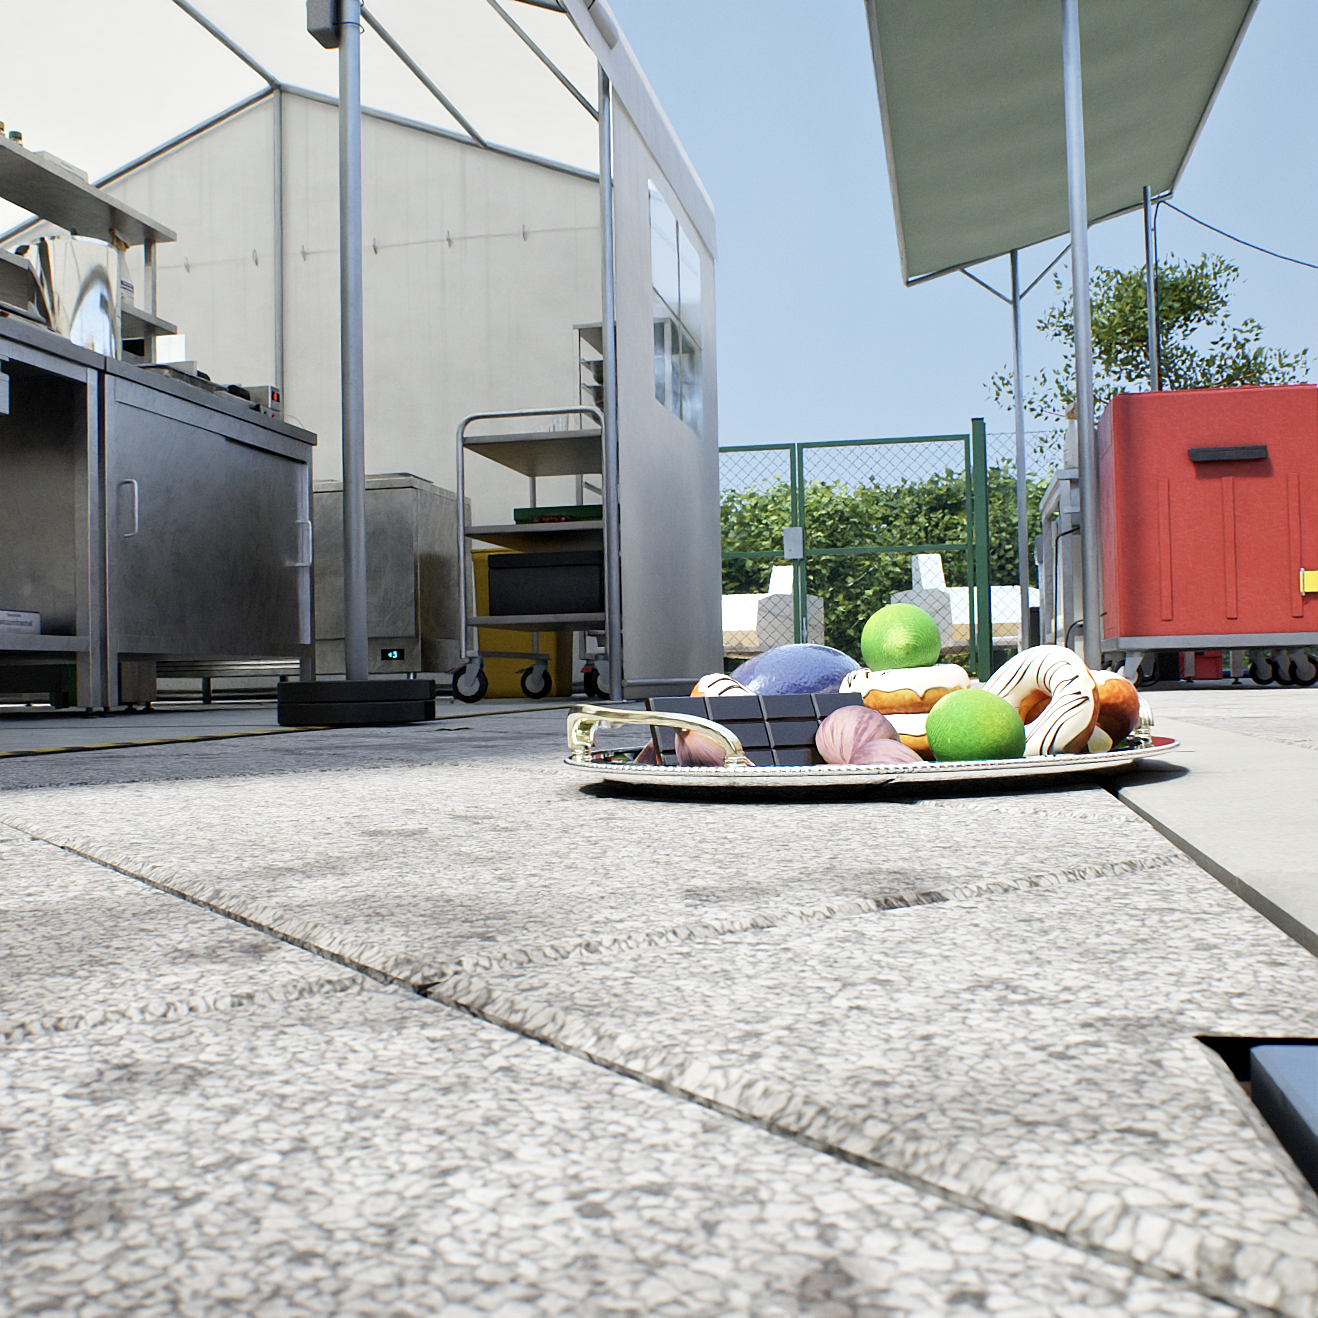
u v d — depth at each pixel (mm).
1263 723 1695
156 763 1314
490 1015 310
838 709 894
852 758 816
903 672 953
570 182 6351
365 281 6549
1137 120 6381
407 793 905
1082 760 800
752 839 604
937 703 862
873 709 961
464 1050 266
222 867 544
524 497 6394
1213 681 6898
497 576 4772
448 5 4764
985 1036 267
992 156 6317
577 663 6317
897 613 969
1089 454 4030
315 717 2310
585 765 834
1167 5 5252
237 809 813
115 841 643
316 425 6590
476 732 1997
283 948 375
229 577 4110
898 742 822
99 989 326
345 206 2434
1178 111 6453
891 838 596
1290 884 438
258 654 4225
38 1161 205
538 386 6381
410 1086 242
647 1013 293
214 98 6552
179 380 3853
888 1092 233
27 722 3081
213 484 3995
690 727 778
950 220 7069
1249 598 4131
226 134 6704
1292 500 4106
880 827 640
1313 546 4096
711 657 5837
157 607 3696
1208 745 1240
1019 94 5699
